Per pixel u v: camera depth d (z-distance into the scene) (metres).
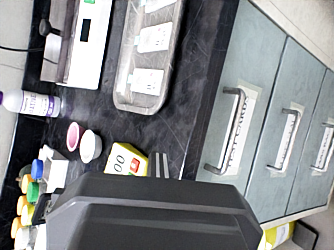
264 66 0.414
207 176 0.377
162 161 0.194
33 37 0.663
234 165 0.419
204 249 0.108
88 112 0.508
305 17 0.462
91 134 0.434
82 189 0.128
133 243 0.105
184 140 0.292
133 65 0.390
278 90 0.463
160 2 0.341
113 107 0.432
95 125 0.477
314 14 0.481
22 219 0.546
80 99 0.547
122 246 0.103
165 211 0.125
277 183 0.551
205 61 0.282
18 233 0.550
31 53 0.667
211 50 0.279
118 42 0.444
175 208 0.128
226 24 0.284
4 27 0.640
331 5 0.515
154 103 0.338
